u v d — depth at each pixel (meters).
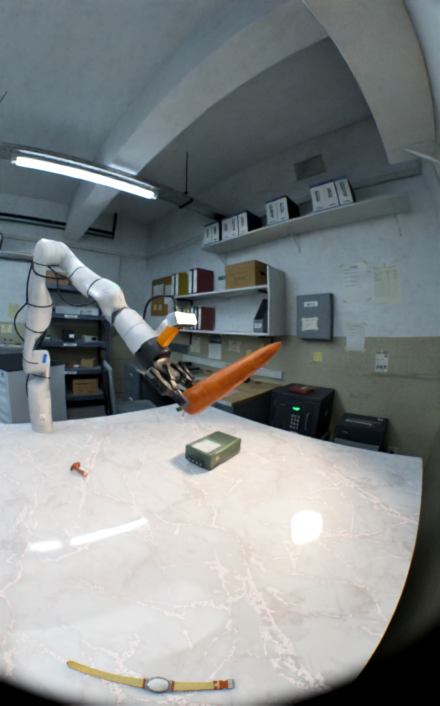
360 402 1.329
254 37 0.522
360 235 1.421
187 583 0.205
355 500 0.343
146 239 4.138
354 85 0.908
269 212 1.830
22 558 0.189
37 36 0.634
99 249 3.565
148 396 2.807
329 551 0.218
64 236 3.156
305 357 1.771
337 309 1.579
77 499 0.416
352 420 1.215
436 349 0.913
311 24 0.364
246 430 0.889
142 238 4.089
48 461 0.556
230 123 1.696
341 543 0.227
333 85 0.994
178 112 1.080
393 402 1.117
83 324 3.410
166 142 1.364
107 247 3.688
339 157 1.491
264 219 2.192
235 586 0.190
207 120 1.686
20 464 0.498
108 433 0.827
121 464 0.615
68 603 0.125
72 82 1.154
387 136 0.575
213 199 2.823
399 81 0.291
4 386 1.336
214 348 2.648
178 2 0.554
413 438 0.916
